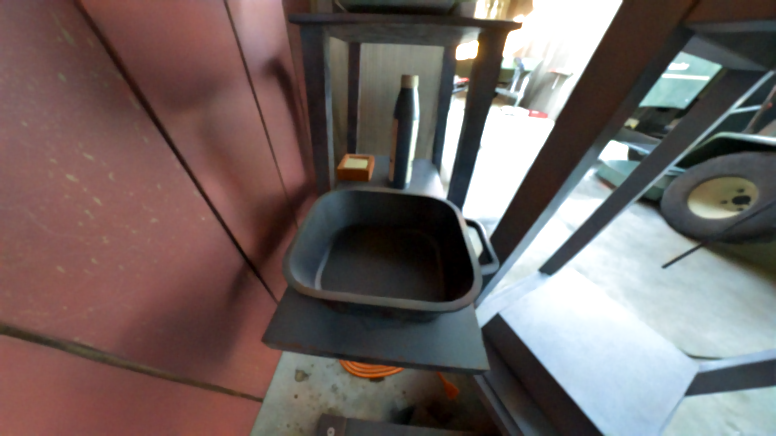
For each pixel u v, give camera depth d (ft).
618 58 0.424
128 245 0.638
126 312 0.644
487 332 1.497
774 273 2.678
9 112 0.395
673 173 4.450
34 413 0.458
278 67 1.354
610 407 0.946
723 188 3.005
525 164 5.528
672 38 0.362
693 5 0.325
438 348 0.723
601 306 1.382
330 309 0.792
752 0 0.278
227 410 1.154
